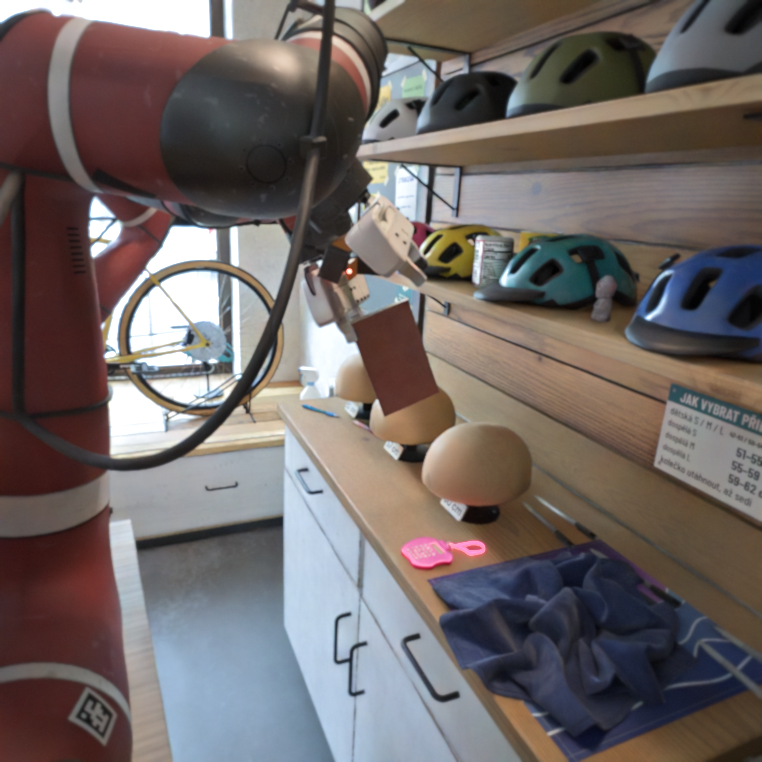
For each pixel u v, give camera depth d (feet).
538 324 2.580
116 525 3.900
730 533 2.865
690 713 2.195
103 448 1.437
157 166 1.140
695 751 2.042
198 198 1.185
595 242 2.860
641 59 2.517
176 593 6.959
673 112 1.885
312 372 8.267
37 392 1.260
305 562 5.050
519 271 2.867
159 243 3.777
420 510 3.556
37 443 1.283
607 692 2.247
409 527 3.363
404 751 3.278
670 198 3.039
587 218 3.593
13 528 1.311
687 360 1.933
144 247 3.714
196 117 1.068
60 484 1.337
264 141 1.079
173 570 7.378
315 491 4.355
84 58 1.072
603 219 3.474
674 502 3.155
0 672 1.123
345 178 2.450
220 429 8.091
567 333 2.413
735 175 2.710
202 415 8.459
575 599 2.534
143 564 7.466
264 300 8.334
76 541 1.407
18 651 1.178
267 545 8.008
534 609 2.500
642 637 2.440
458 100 3.353
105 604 1.455
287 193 1.157
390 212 2.771
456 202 4.947
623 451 3.472
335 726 4.552
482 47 4.456
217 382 10.078
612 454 3.544
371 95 1.580
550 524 3.411
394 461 4.212
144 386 8.025
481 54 4.496
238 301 9.639
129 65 1.075
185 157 1.105
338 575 4.188
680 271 2.108
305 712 5.437
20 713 1.053
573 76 2.542
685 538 3.107
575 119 2.282
